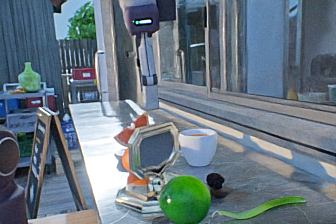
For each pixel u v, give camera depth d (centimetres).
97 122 107.2
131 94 210.8
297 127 58.3
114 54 179.1
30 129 342.9
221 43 93.6
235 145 81.6
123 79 232.3
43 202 286.7
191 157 57.6
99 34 217.5
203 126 106.1
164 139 48.1
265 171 54.8
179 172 55.9
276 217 39.5
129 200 43.8
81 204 233.5
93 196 49.7
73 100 504.6
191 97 111.1
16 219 38.9
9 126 341.2
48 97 506.3
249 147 79.3
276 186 48.5
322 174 59.3
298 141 57.2
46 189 315.6
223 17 88.7
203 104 93.3
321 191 53.1
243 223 38.3
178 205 35.7
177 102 114.2
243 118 73.4
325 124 57.2
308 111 61.1
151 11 33.7
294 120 64.1
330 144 50.7
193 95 115.1
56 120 208.4
